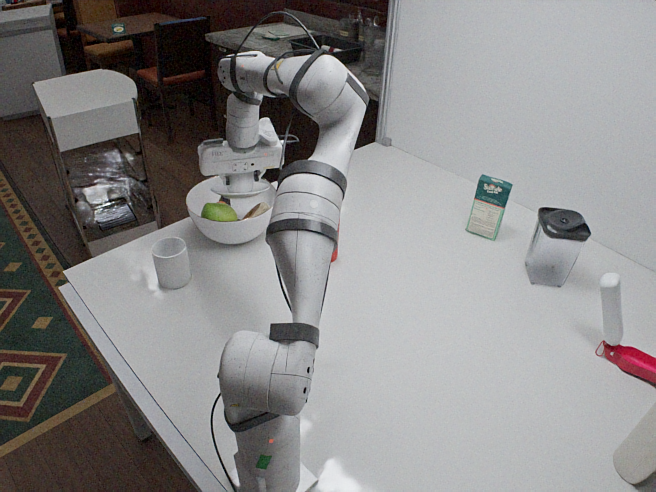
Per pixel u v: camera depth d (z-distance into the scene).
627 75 1.096
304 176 0.612
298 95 0.667
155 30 2.968
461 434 0.829
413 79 1.597
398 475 0.763
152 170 3.153
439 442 0.815
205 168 1.066
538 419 0.856
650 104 1.083
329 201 0.611
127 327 0.995
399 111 1.701
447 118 1.564
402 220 1.382
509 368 0.956
